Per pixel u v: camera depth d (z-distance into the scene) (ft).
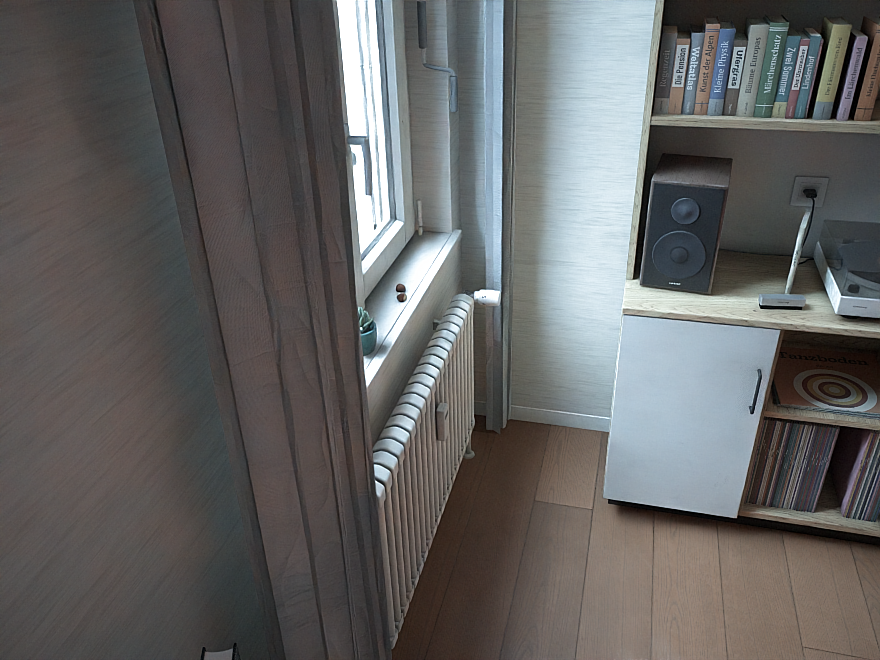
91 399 2.659
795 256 6.349
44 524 2.500
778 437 6.943
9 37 2.163
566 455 8.597
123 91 2.655
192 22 2.195
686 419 6.875
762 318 6.239
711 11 6.424
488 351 8.357
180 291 3.120
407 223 7.310
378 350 5.751
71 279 2.502
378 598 4.575
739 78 5.941
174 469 3.216
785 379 7.090
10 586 2.385
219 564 3.688
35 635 2.515
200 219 2.455
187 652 3.482
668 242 6.477
